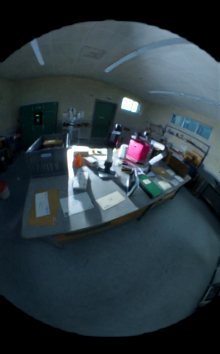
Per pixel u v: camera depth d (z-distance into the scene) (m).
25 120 1.836
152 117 4.095
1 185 0.939
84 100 2.757
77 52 0.551
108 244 1.047
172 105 2.768
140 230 1.290
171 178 1.256
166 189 0.985
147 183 0.953
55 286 0.408
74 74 1.659
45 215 0.474
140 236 1.203
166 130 3.608
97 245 1.008
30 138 2.348
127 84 2.307
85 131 3.750
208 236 1.100
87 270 0.703
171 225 1.407
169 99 2.319
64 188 0.702
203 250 0.844
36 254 0.642
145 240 1.150
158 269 0.749
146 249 1.027
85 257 0.839
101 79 2.164
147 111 4.191
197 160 2.337
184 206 1.899
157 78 1.260
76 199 0.646
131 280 0.643
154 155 1.655
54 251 0.778
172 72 0.737
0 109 0.841
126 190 0.839
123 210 0.657
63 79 1.749
